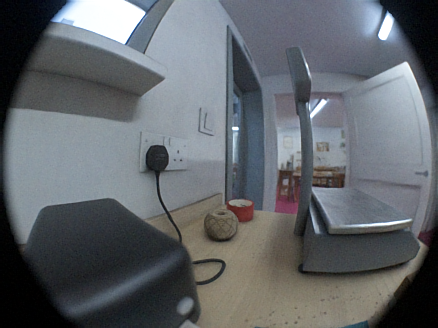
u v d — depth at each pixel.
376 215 0.084
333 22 0.358
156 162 0.240
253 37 0.858
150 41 0.197
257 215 0.401
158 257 0.052
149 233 0.070
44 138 0.055
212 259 0.184
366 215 0.097
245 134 1.511
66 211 0.053
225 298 0.106
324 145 4.979
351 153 0.993
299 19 0.502
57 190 0.079
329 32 0.492
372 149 0.704
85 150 0.130
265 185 1.566
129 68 0.125
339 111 2.191
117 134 0.185
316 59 0.934
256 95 1.442
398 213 0.054
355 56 0.576
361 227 0.082
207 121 0.427
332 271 0.098
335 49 0.656
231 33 0.611
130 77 0.146
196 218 0.372
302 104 0.229
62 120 0.083
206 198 0.439
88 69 0.085
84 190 0.126
